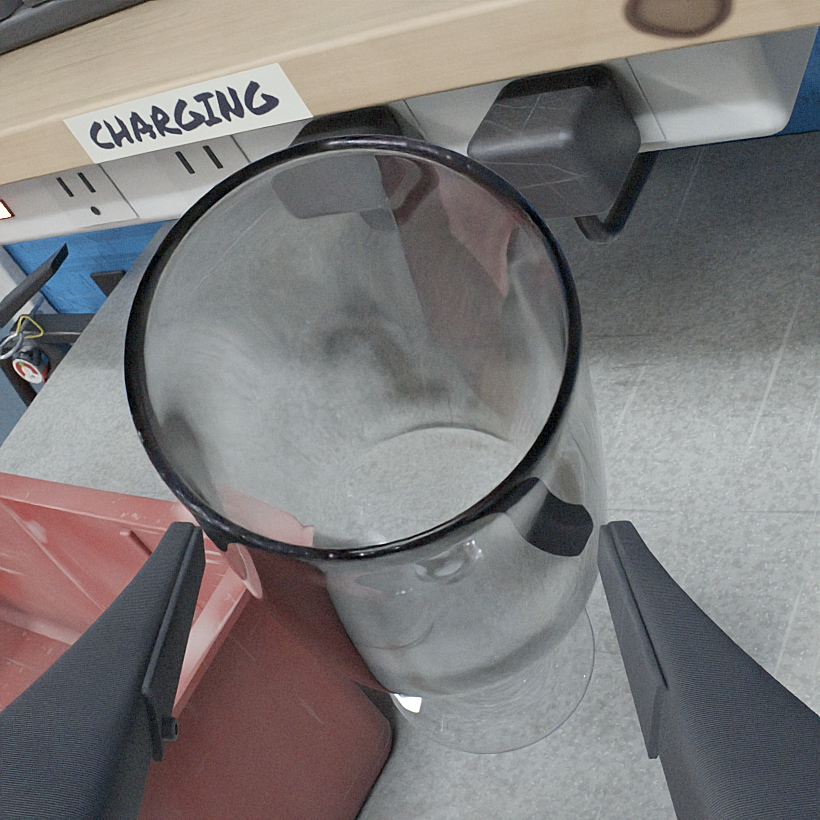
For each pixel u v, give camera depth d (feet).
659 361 1.721
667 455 1.579
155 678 0.435
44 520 1.497
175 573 0.516
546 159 0.828
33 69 1.255
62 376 2.533
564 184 0.838
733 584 1.371
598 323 1.848
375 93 0.901
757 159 1.965
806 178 1.868
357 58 0.883
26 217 1.337
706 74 0.838
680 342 1.730
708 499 1.488
